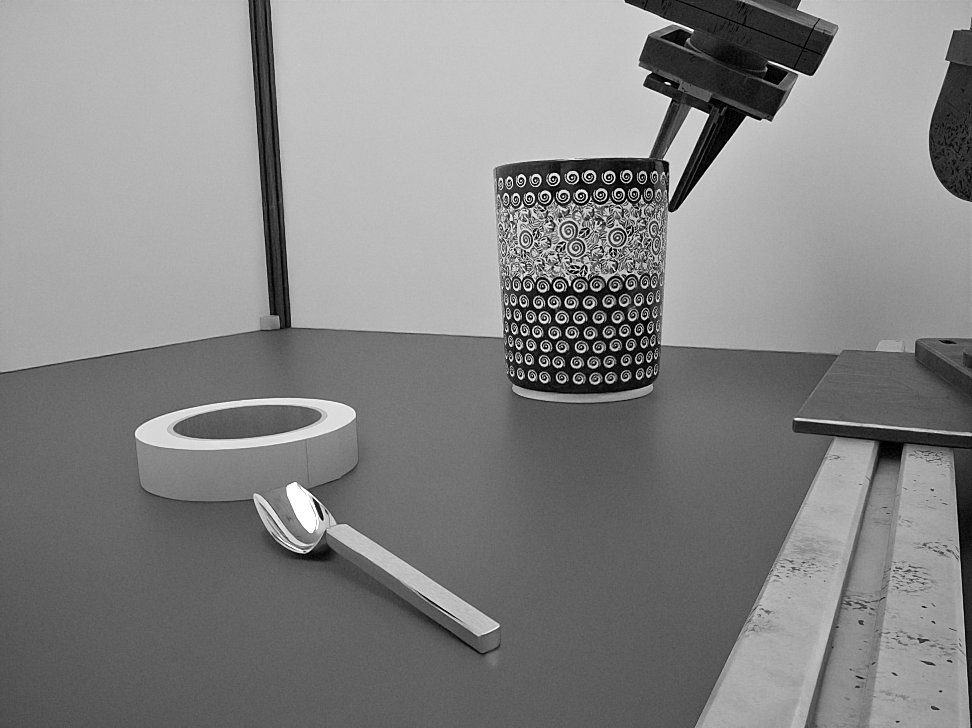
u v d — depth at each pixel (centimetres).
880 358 42.9
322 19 95.0
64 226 79.0
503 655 22.6
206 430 43.9
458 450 44.0
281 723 19.7
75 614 25.8
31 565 29.8
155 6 86.5
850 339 71.2
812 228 71.4
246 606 26.1
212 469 36.2
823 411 31.3
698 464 40.2
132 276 86.1
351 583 27.6
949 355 37.5
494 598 26.2
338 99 95.7
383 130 93.1
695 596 25.9
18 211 74.9
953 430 27.9
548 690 20.8
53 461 43.9
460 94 87.2
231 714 20.1
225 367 74.3
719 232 75.6
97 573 28.9
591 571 28.0
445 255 91.5
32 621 25.3
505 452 43.3
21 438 49.3
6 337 74.6
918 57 65.2
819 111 69.6
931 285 67.3
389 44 90.8
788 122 71.0
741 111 55.1
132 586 27.8
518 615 25.0
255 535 32.3
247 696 20.9
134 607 26.2
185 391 63.1
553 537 31.2
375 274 97.0
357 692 21.0
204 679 21.8
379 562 26.5
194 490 36.5
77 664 22.7
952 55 34.1
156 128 87.6
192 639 24.0
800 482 36.9
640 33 76.3
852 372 39.1
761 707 13.2
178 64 89.6
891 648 14.9
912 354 43.9
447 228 90.8
